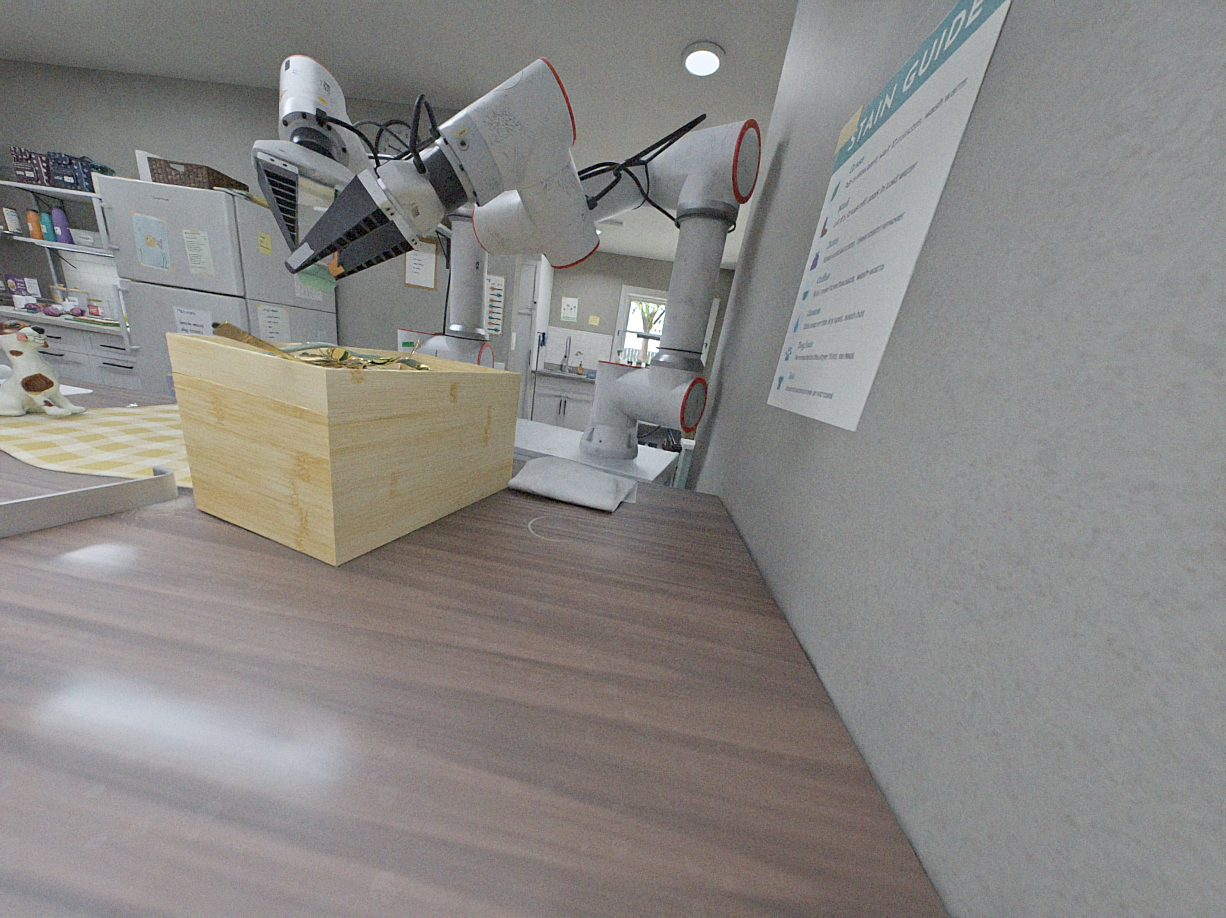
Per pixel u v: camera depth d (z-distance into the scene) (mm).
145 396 686
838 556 280
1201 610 106
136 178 2653
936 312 227
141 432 513
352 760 172
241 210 1999
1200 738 103
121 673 194
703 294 746
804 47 626
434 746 183
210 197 1917
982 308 195
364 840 146
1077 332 150
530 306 4639
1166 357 123
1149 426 124
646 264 4885
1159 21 141
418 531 375
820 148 469
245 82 2370
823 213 419
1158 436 121
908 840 183
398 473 338
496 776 174
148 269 2066
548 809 165
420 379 334
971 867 153
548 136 434
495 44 1752
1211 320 114
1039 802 135
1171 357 122
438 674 222
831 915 146
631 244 4408
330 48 1948
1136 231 137
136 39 2120
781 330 490
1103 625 126
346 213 395
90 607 230
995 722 154
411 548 344
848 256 344
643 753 195
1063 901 124
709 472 759
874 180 323
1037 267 171
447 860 144
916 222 258
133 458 433
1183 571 111
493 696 213
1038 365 162
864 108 369
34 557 263
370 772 168
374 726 188
